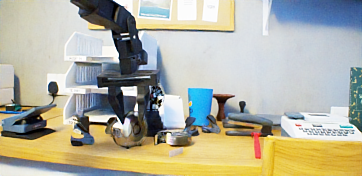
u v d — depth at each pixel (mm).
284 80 1183
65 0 1243
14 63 1277
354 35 1150
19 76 1277
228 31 1193
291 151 484
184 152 646
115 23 571
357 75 884
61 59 1256
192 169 570
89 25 1220
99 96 1191
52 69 1261
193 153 641
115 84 641
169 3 1194
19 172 634
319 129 643
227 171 564
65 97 1262
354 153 453
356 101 887
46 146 620
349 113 906
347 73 1159
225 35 1195
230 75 1200
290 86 1182
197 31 1203
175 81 1219
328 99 1171
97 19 562
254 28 1184
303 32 1168
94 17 553
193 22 1191
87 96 1071
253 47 1188
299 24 1168
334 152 461
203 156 620
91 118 923
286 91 1184
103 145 668
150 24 1199
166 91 1224
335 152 460
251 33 1186
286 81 1183
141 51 706
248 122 834
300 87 1179
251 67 1192
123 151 629
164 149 665
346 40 1154
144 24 1201
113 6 573
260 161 588
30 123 703
